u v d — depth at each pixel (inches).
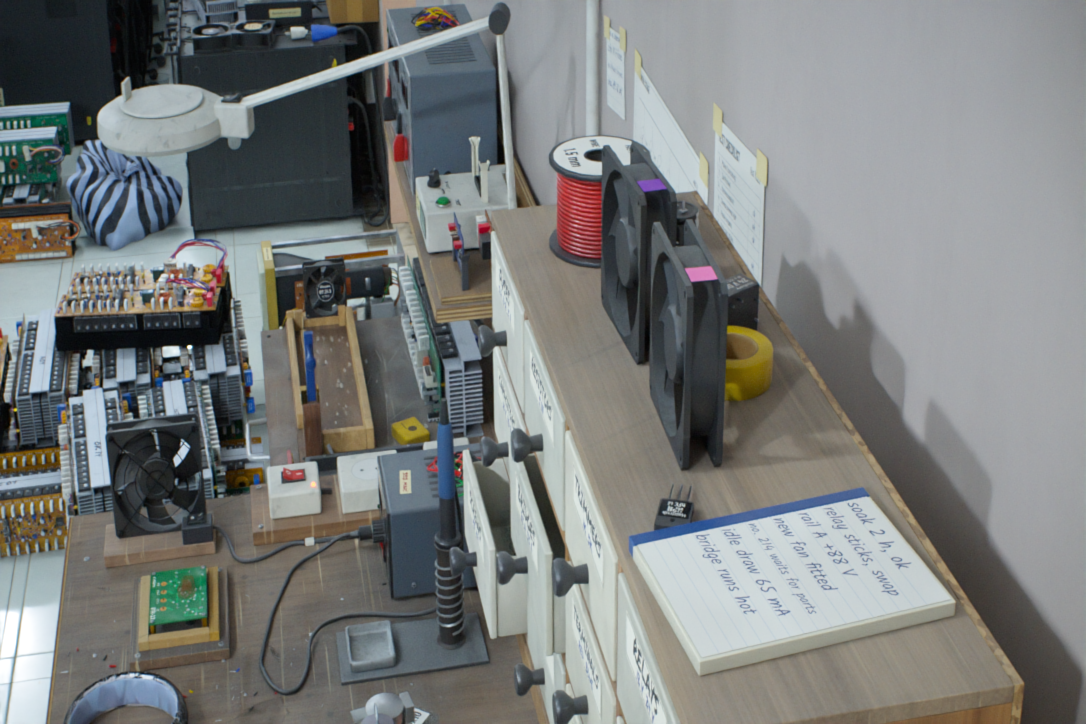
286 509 88.28
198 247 207.97
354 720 69.04
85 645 80.65
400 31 113.35
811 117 52.51
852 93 48.83
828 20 50.38
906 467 46.78
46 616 143.26
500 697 77.13
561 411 43.11
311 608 83.07
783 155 55.53
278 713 76.27
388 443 110.73
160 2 297.63
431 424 112.81
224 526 89.35
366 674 78.32
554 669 46.68
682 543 36.48
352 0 207.46
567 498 42.66
